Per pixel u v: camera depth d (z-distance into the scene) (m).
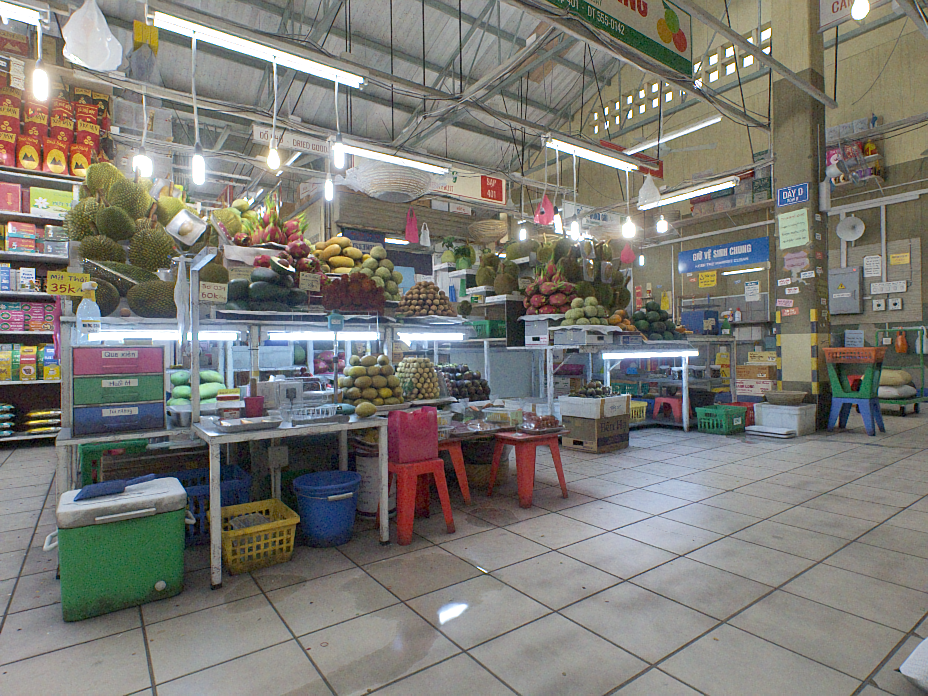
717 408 4.430
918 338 6.296
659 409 4.984
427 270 8.014
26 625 1.347
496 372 5.542
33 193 3.978
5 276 3.866
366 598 1.467
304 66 3.198
